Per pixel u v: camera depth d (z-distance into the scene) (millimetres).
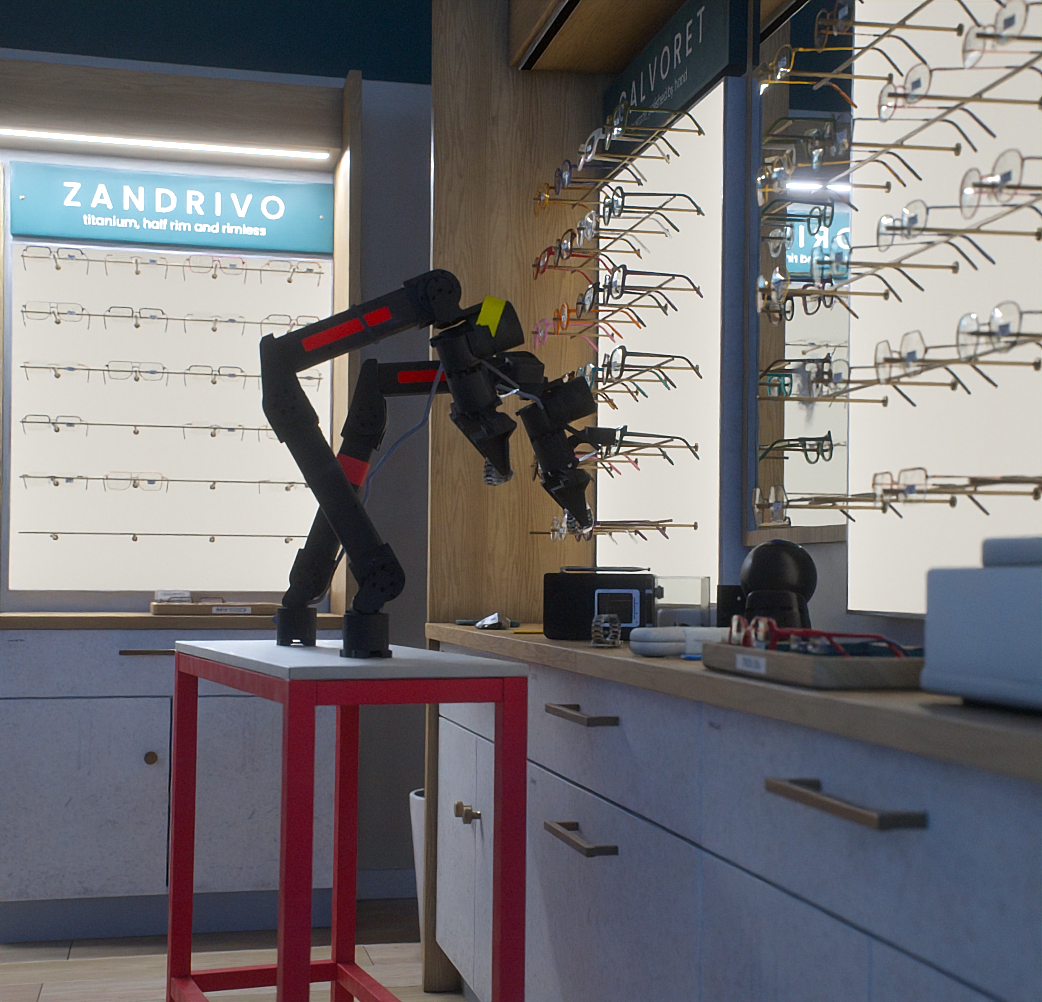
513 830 2122
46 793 3990
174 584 4385
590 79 3644
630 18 3296
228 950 3916
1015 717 1204
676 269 3080
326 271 4485
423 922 3548
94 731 4014
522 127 3611
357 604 2244
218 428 4347
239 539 4422
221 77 4505
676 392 3067
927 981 1289
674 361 3083
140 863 4029
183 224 4417
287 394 2237
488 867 2982
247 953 3885
